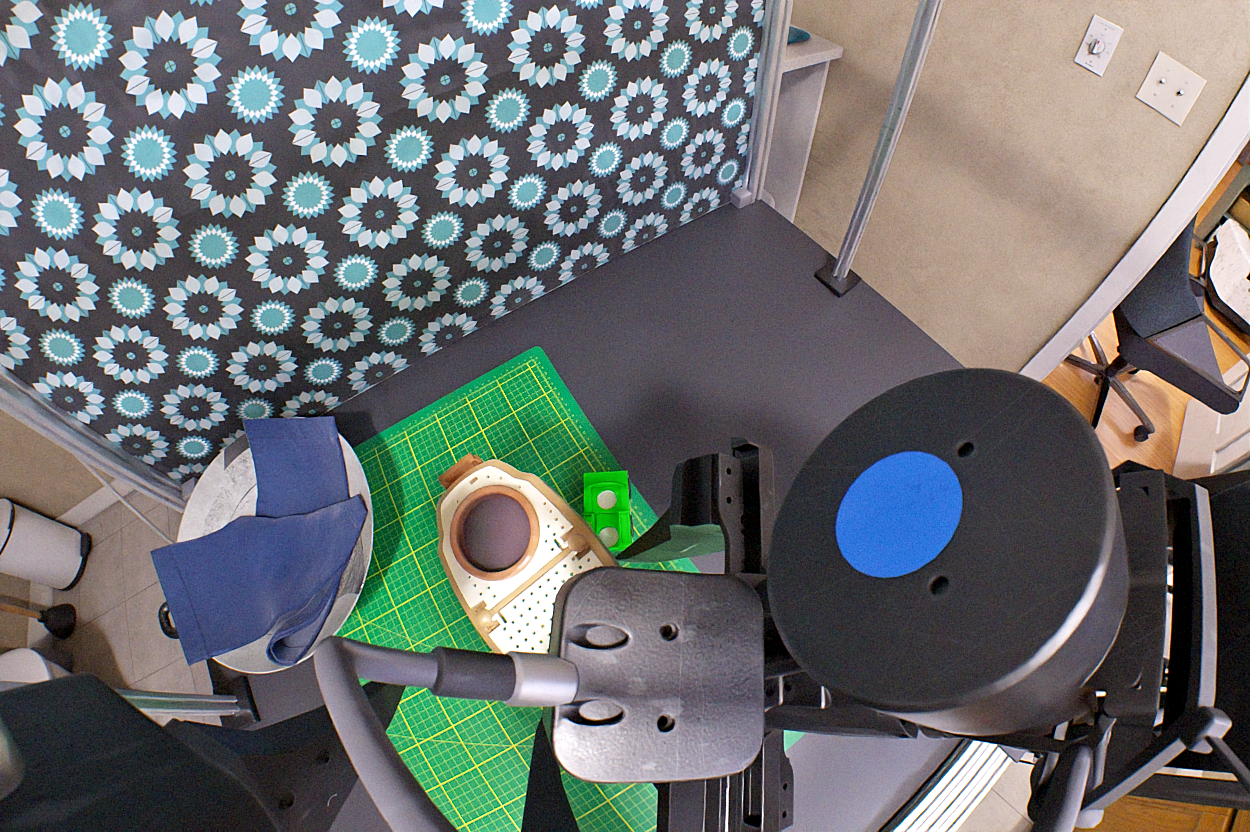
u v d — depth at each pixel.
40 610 0.518
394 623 0.402
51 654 0.469
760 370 0.662
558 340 0.678
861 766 0.336
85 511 0.830
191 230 0.317
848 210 1.593
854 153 1.453
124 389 0.316
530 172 0.576
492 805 0.290
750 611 0.095
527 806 0.077
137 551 0.859
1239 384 1.166
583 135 0.593
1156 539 0.056
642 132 0.655
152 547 0.890
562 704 0.071
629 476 0.553
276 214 0.380
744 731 0.077
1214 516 0.064
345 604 0.335
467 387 0.614
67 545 0.698
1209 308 1.894
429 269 0.560
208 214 0.324
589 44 0.511
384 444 0.545
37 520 0.619
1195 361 1.115
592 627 0.083
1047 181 0.979
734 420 0.610
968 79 1.029
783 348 0.688
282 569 0.362
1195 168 0.658
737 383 0.647
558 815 0.076
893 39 1.141
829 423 0.611
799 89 1.473
